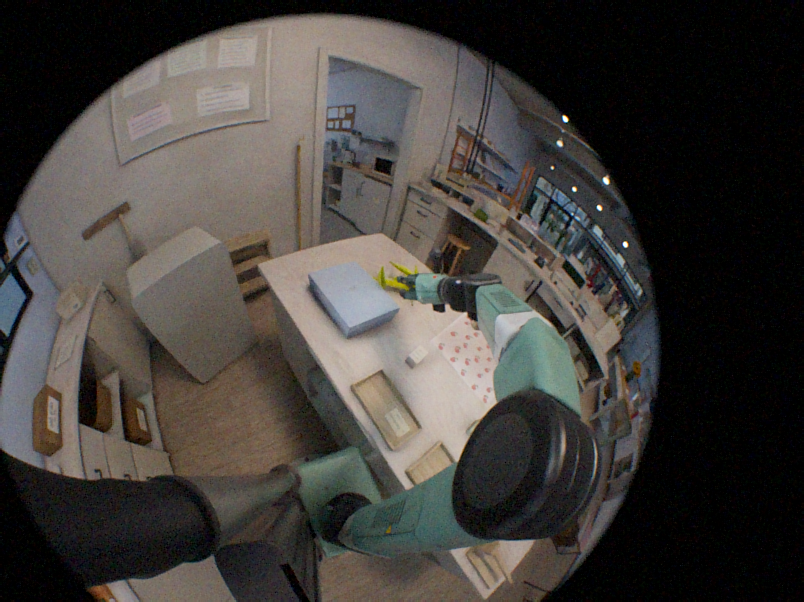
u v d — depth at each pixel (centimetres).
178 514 5.3
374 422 48.8
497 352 15.6
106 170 38.4
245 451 115.5
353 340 62.4
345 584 69.4
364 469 49.2
